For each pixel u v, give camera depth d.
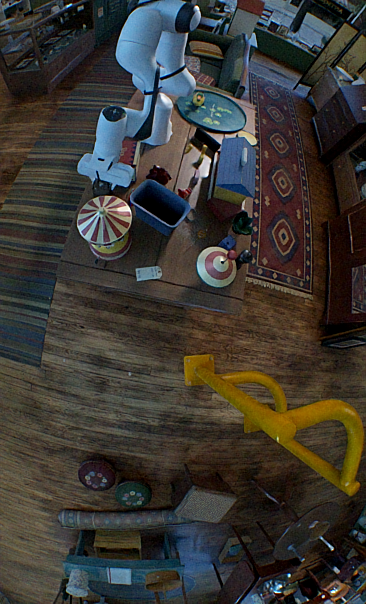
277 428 0.565
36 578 1.055
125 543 1.221
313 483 1.717
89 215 0.612
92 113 1.651
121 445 1.467
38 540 1.190
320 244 1.932
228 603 0.811
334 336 1.634
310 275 1.863
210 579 1.409
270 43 2.119
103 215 0.597
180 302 0.861
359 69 1.433
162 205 0.826
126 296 1.574
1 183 1.457
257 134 1.949
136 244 0.849
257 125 1.971
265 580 0.812
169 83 0.559
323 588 1.183
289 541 0.903
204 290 0.880
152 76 0.399
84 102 1.648
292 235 1.867
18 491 1.249
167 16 0.255
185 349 1.612
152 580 0.869
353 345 1.688
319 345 1.825
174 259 0.869
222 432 1.603
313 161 2.074
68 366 1.460
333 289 1.718
